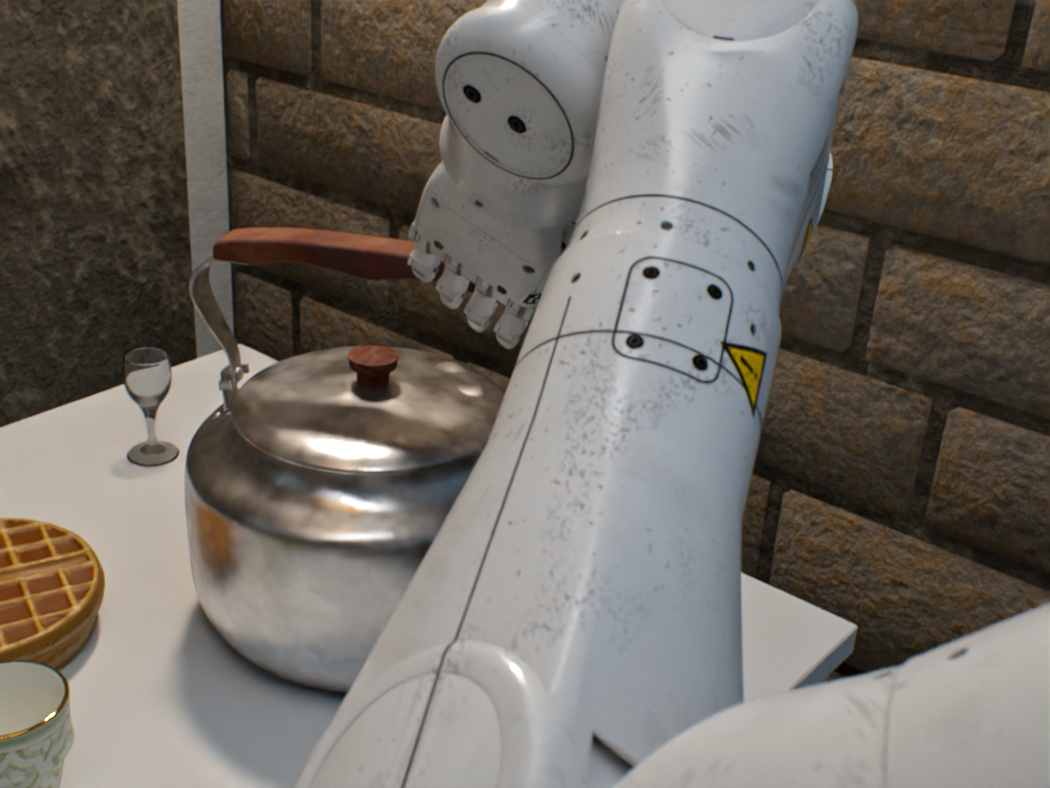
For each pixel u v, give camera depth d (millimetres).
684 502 348
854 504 1155
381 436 819
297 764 794
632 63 441
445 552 354
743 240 407
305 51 1421
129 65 1425
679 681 321
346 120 1411
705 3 450
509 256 626
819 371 1131
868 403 1111
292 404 850
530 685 294
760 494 1214
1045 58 933
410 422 835
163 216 1526
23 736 710
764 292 405
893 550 1140
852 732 233
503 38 469
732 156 416
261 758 797
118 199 1469
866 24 1010
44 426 1171
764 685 887
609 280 392
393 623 350
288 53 1437
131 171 1471
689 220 404
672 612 328
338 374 884
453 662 314
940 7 970
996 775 205
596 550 323
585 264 403
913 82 998
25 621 847
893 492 1122
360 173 1423
